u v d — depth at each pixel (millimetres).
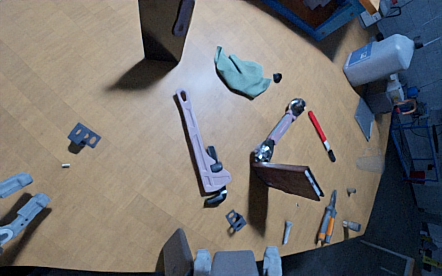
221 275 81
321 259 1739
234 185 358
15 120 202
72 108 243
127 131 278
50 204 216
